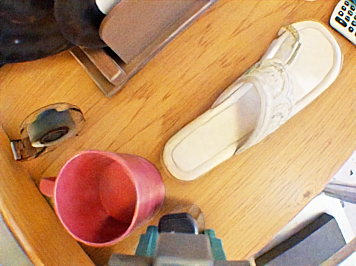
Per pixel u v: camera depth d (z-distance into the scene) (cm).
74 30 24.2
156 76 33.6
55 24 25.4
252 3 32.5
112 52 33.5
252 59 31.9
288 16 31.6
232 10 32.8
